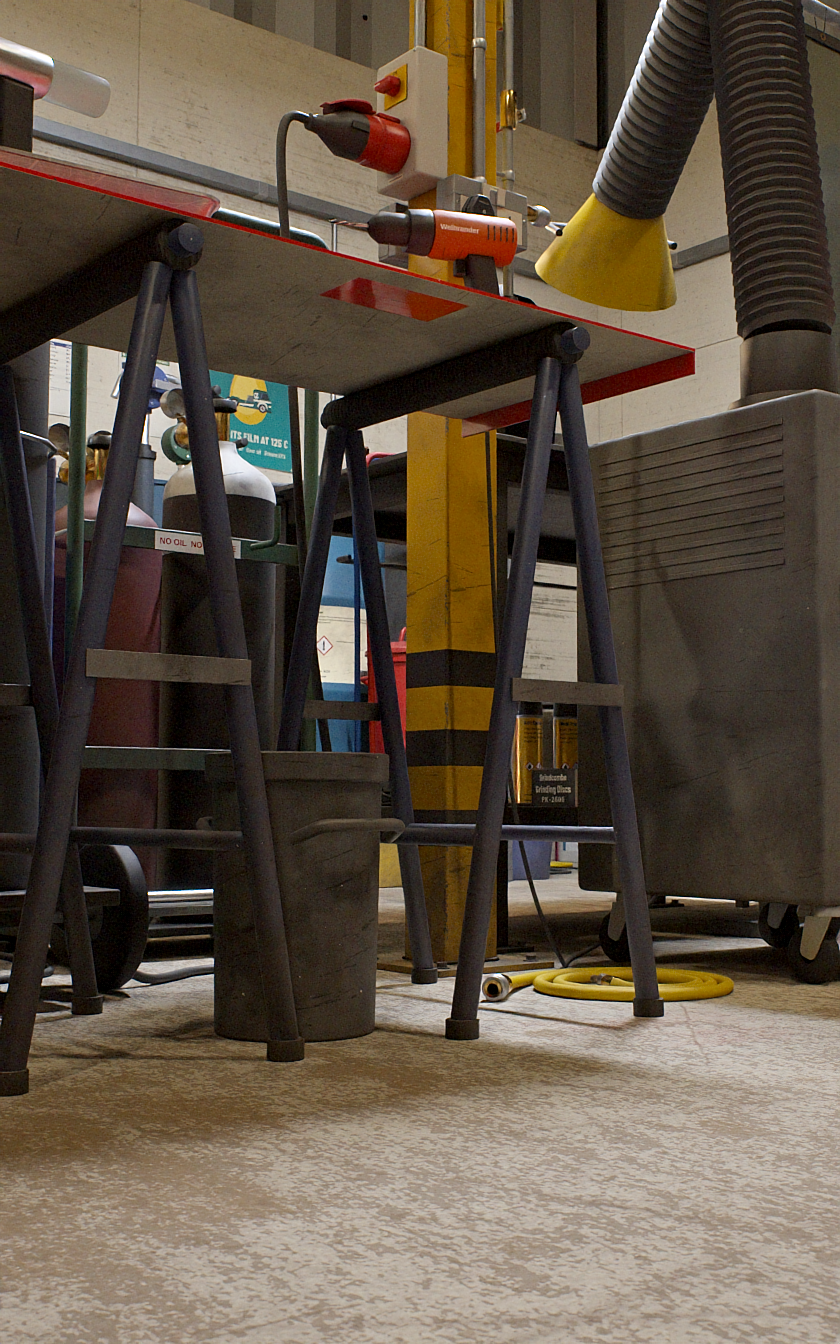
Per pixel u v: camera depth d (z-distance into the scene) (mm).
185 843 1597
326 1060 1503
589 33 7092
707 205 6580
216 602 1489
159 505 4511
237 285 1665
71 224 1489
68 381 5380
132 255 1497
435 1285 805
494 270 2095
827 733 2102
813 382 2410
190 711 2642
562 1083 1382
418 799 2359
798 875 2115
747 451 2227
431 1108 1269
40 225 1492
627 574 2397
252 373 2007
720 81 2571
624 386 1994
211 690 2641
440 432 2369
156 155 5606
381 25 6501
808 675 2121
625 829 1807
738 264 2505
